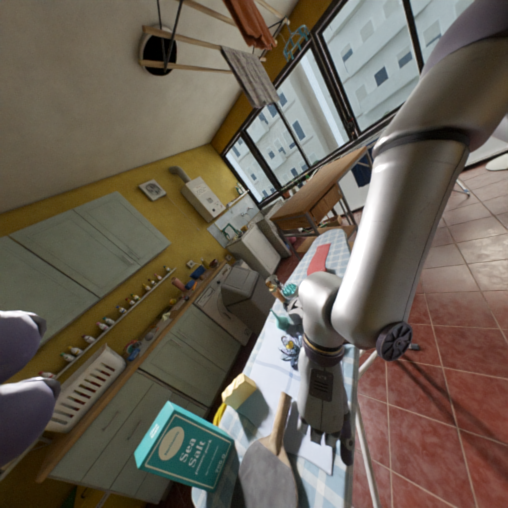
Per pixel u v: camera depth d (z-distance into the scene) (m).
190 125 2.152
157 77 1.291
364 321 0.165
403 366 0.979
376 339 0.163
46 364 1.325
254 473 0.347
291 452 0.347
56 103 0.989
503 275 1.007
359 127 2.074
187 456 0.360
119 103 1.255
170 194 2.329
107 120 1.303
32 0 0.659
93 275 1.397
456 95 0.128
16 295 1.123
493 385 0.749
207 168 2.880
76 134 1.227
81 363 1.446
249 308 1.579
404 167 0.147
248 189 3.385
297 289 0.680
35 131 1.034
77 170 1.507
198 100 1.850
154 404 1.265
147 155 2.052
